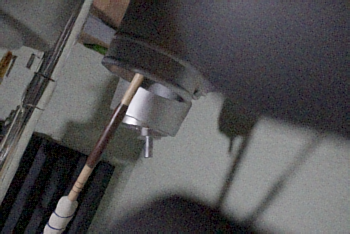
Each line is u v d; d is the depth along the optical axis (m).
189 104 0.462
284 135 0.483
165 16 0.183
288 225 0.411
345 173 0.372
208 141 0.666
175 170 0.741
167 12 0.183
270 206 0.450
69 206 0.256
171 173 0.753
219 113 0.673
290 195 0.428
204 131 0.698
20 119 0.307
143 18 0.186
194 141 0.719
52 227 0.261
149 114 0.433
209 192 0.590
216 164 0.607
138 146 0.987
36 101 0.308
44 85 0.310
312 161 0.419
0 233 0.868
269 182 0.470
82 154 0.920
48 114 0.901
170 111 0.441
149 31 0.183
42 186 0.894
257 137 0.535
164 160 0.815
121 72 0.224
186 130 0.776
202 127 0.713
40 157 0.877
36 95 0.308
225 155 0.594
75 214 0.927
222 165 0.589
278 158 0.474
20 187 0.878
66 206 0.255
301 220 0.398
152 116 0.434
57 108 0.907
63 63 0.320
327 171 0.394
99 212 0.963
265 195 0.467
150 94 0.432
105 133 0.237
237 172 0.544
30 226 0.883
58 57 0.314
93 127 0.941
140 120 0.433
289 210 0.420
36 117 0.314
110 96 0.951
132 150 0.982
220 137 0.633
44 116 0.898
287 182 0.441
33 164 0.880
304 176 0.421
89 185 0.932
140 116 0.432
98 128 0.946
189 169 0.688
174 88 0.186
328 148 0.406
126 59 0.183
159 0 0.185
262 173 0.491
